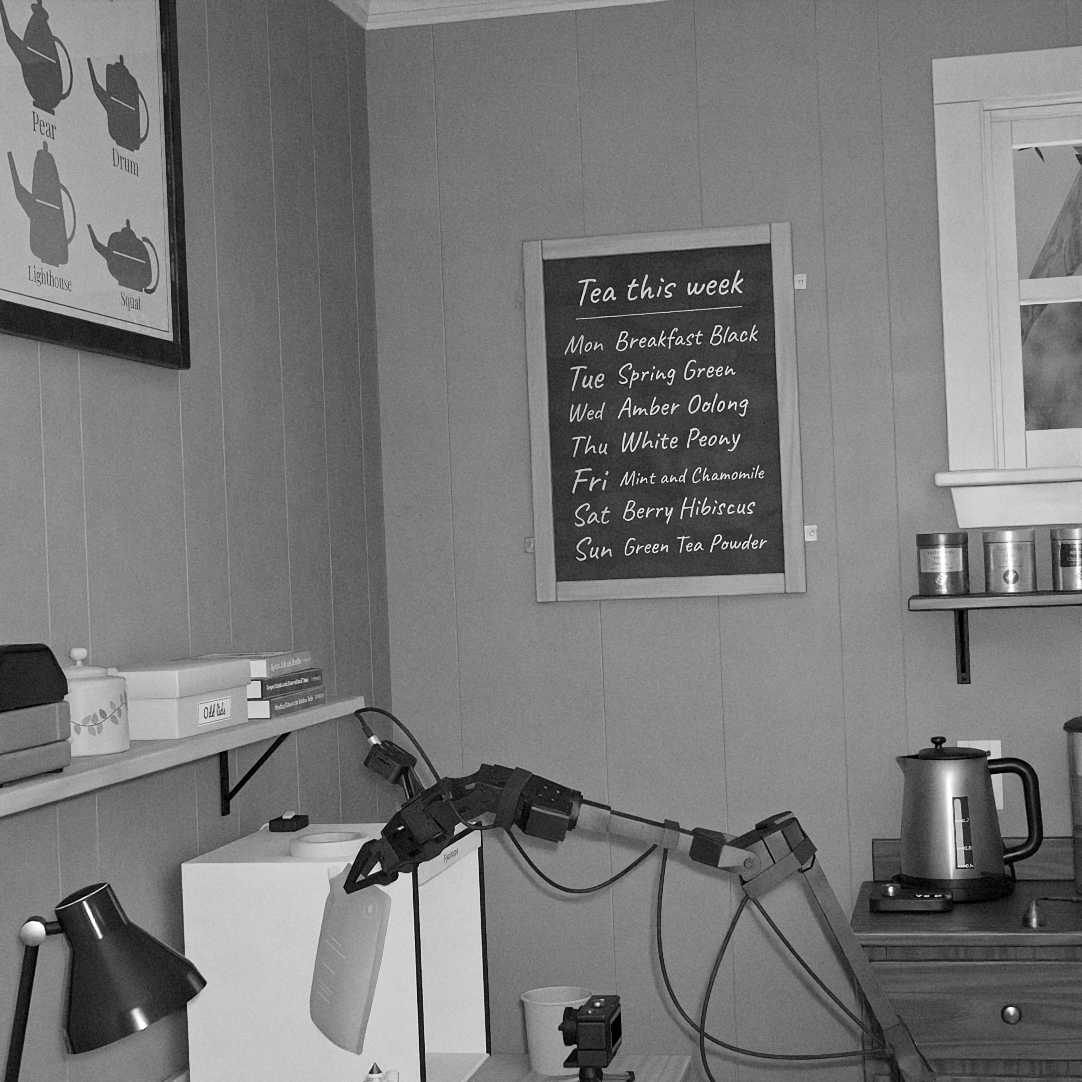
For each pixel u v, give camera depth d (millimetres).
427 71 3487
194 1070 2474
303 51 3169
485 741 3471
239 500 2803
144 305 2469
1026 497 3266
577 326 3422
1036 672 3279
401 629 3501
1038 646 3278
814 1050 3356
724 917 3386
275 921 2452
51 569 2214
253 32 2941
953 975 2885
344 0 3367
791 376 3336
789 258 3335
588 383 3418
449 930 2753
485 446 3469
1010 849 3136
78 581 2280
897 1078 2251
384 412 3506
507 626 3462
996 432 3291
